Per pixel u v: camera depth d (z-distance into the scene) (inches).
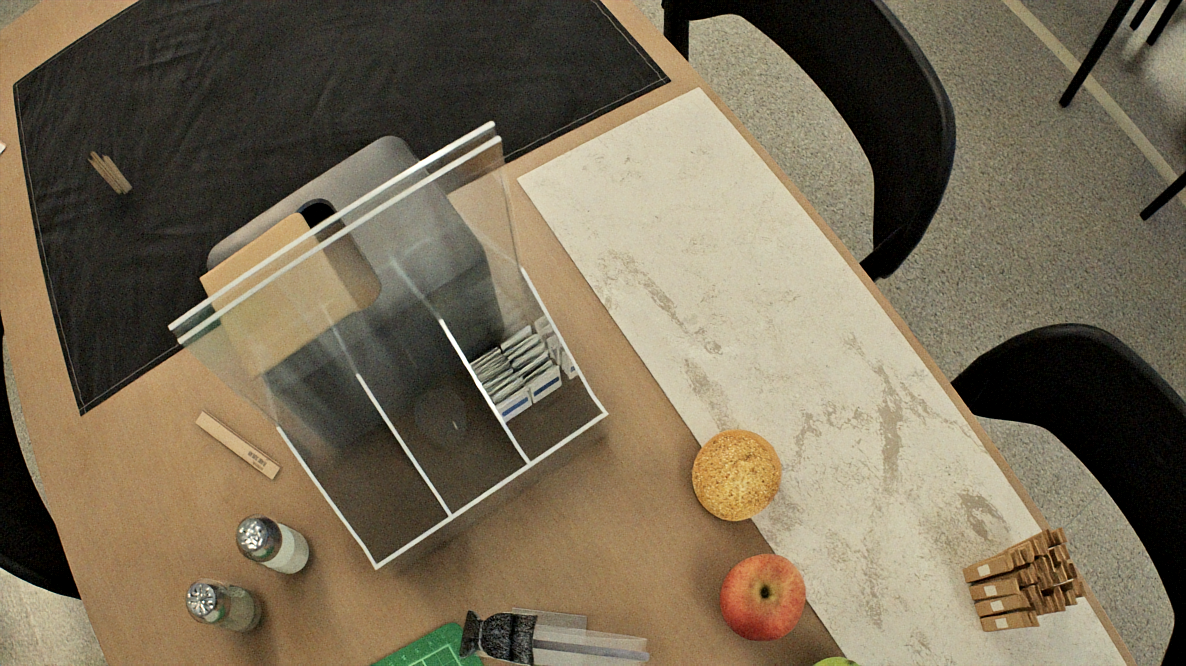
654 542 26.70
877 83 34.81
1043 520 26.96
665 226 30.96
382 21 34.90
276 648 24.96
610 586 26.14
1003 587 23.40
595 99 33.20
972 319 61.76
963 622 25.58
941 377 28.98
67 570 27.48
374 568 26.14
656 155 32.15
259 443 27.62
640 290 29.96
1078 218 65.71
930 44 72.54
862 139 37.14
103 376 28.35
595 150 32.19
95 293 29.68
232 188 31.52
